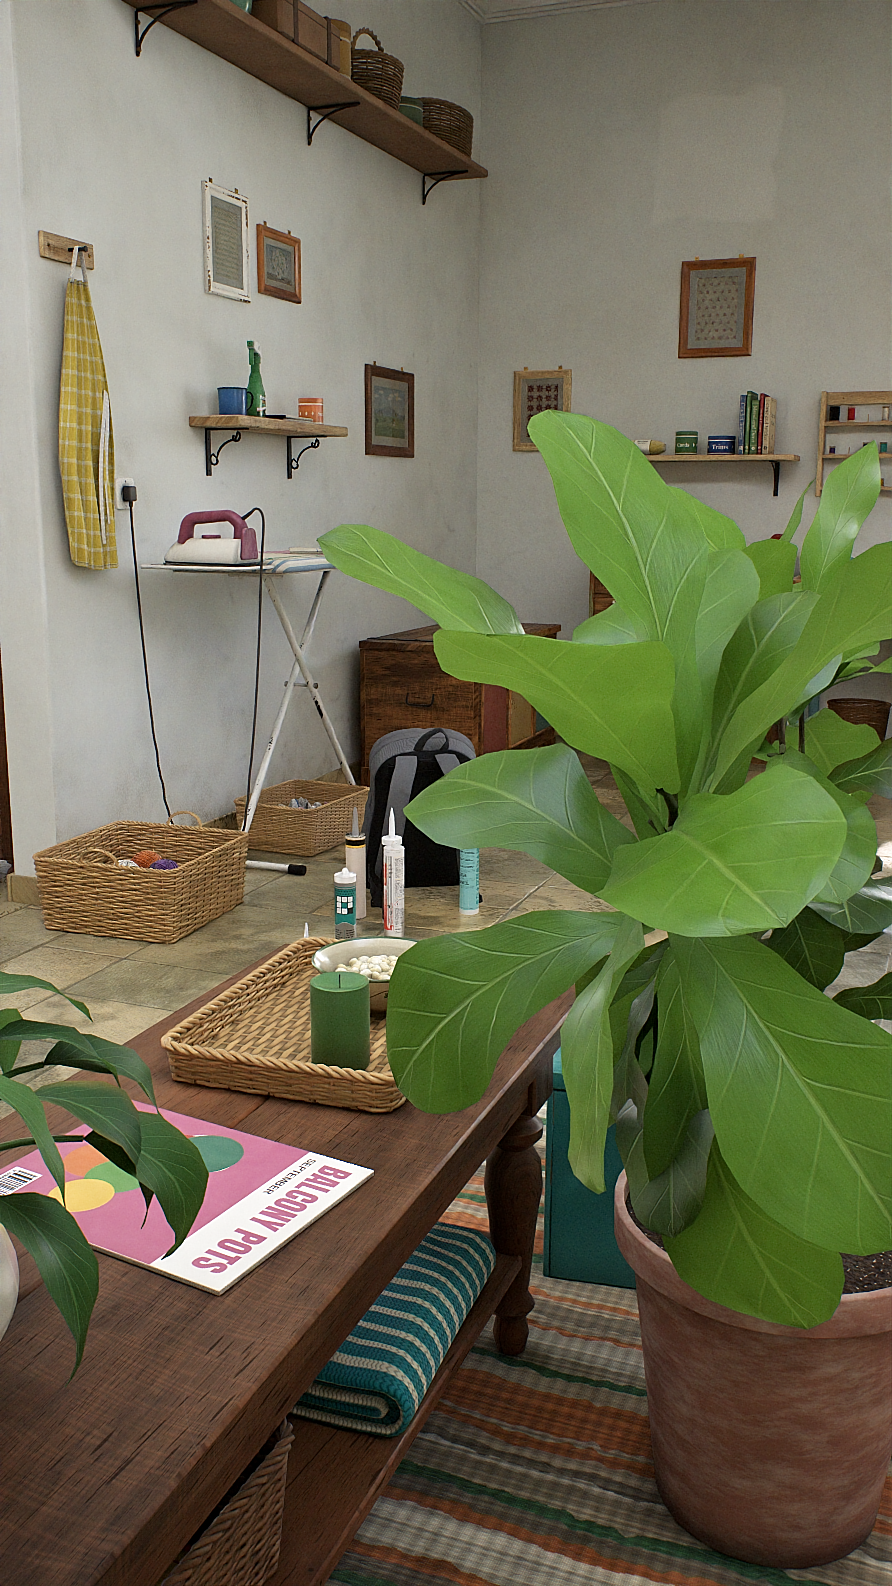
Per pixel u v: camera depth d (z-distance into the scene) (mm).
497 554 6069
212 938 3256
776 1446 1287
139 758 3771
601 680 572
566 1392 1598
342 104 4301
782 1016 663
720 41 5326
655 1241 1342
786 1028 660
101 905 3240
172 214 3706
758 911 486
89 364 3368
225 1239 1056
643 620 669
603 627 831
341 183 4609
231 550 3452
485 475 6020
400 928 3261
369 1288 1168
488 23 5641
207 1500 929
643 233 5572
